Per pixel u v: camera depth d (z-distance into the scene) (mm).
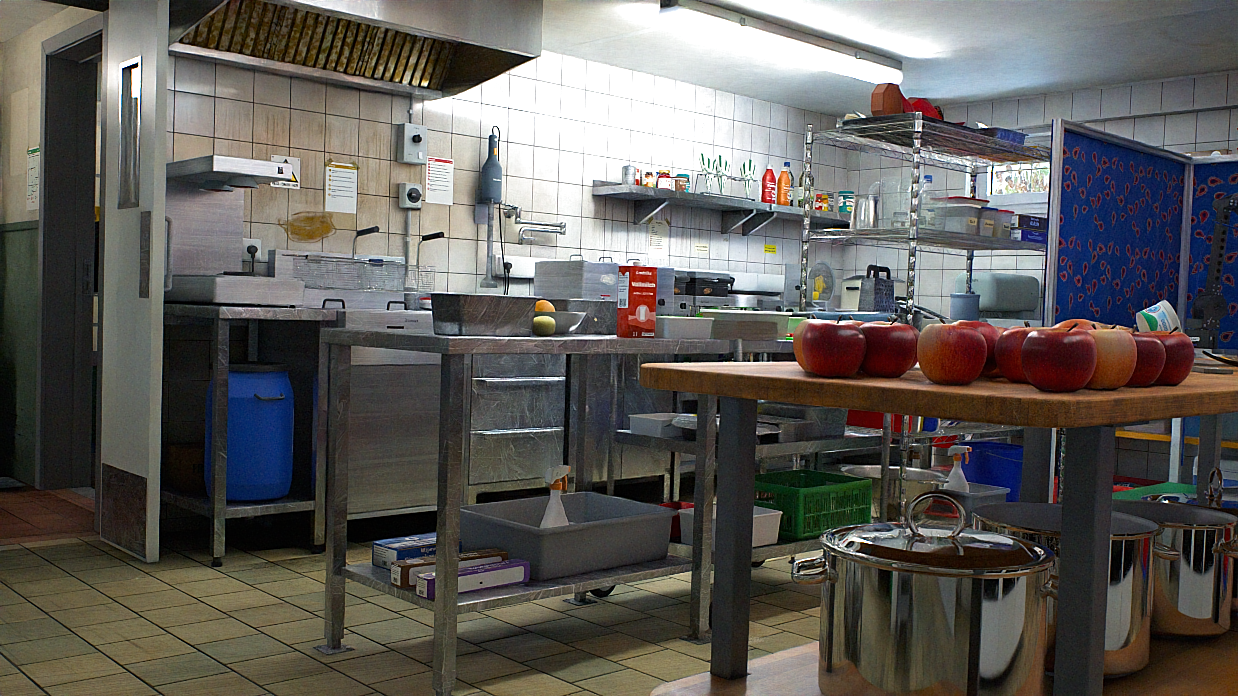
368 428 4318
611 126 5984
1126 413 1225
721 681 1637
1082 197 4585
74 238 5436
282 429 4163
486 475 4730
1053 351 1220
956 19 4825
